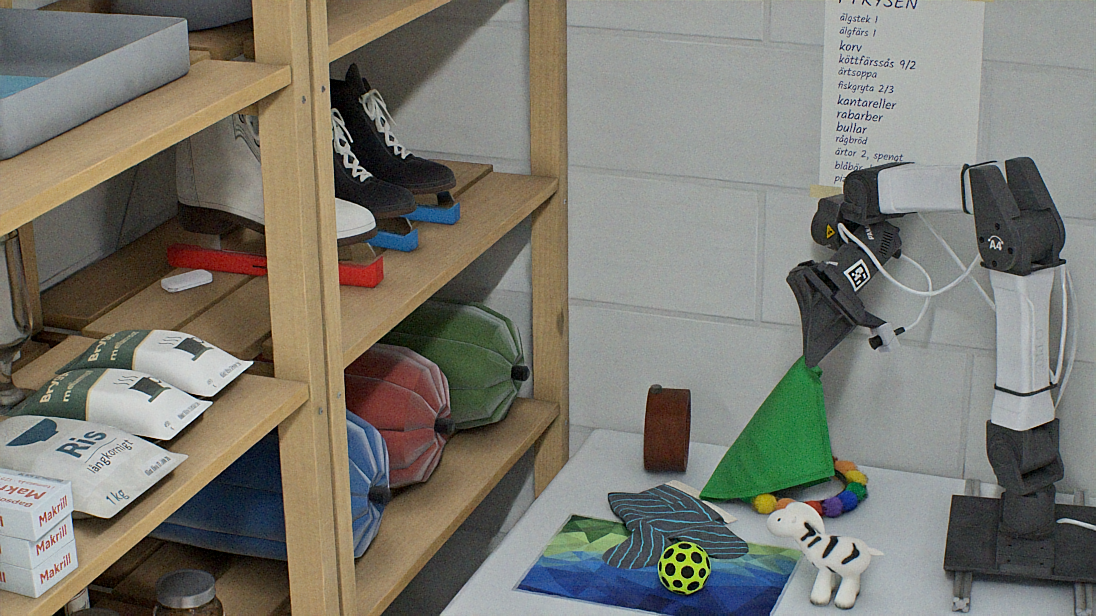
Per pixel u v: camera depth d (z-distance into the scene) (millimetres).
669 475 2585
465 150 2757
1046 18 2391
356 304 2220
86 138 1653
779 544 2396
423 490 2530
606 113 2658
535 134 2659
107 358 1965
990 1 2406
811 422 2454
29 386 2006
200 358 1958
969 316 2568
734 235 2652
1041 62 2413
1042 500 2292
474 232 2454
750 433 2479
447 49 2712
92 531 1697
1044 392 2279
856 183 2416
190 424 1912
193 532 2301
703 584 2275
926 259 2563
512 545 2405
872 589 2283
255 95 1825
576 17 2625
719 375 2735
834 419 2693
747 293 2675
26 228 2159
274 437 2254
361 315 2187
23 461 1720
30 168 1572
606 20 2610
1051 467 2329
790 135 2572
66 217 2320
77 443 1745
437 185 2450
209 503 2265
